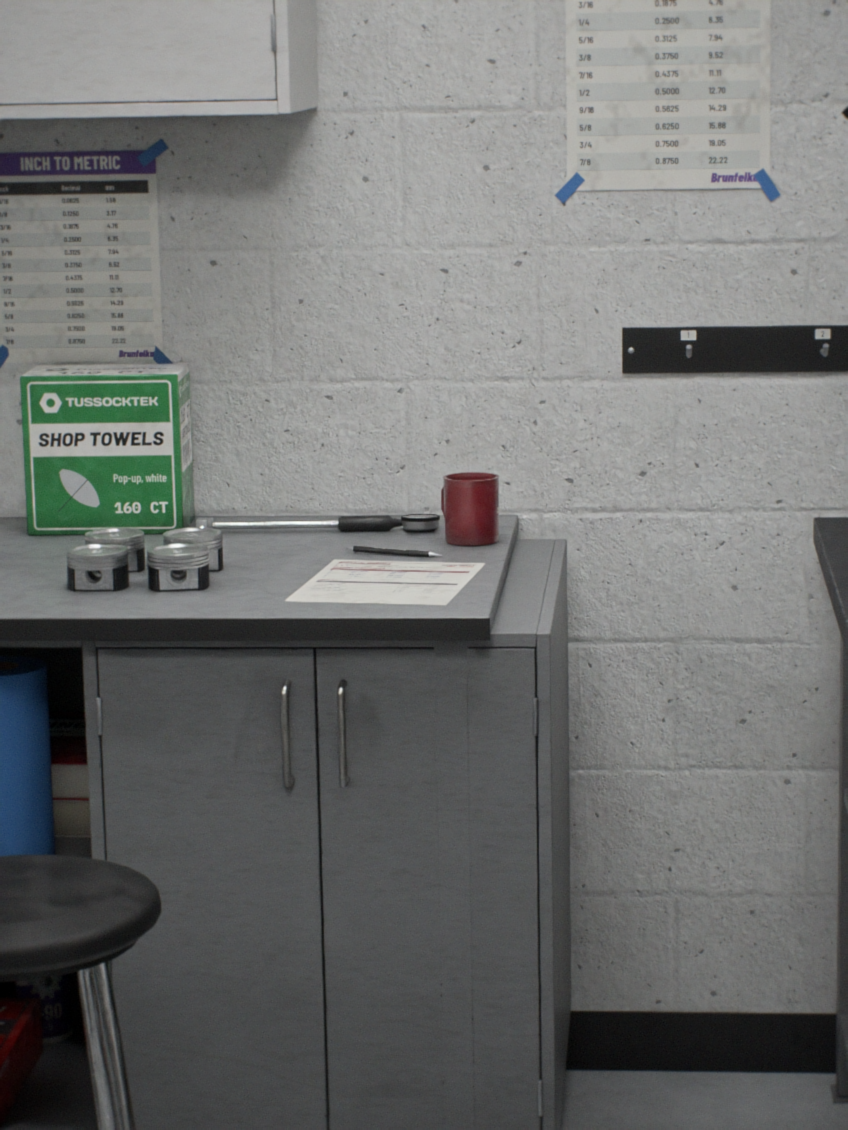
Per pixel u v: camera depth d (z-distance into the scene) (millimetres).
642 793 4259
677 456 4151
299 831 3581
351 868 3585
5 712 3685
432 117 4082
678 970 4311
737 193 4067
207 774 3576
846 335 4088
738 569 4177
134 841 3603
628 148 4065
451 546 3936
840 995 4157
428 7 4051
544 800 3545
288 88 3770
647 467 4158
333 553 3902
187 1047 3653
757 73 4028
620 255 4099
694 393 4130
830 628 4183
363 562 3827
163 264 4160
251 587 3675
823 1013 4302
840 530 3999
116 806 3595
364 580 3705
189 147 4121
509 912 3579
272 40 3754
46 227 4161
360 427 4183
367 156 4102
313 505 4213
